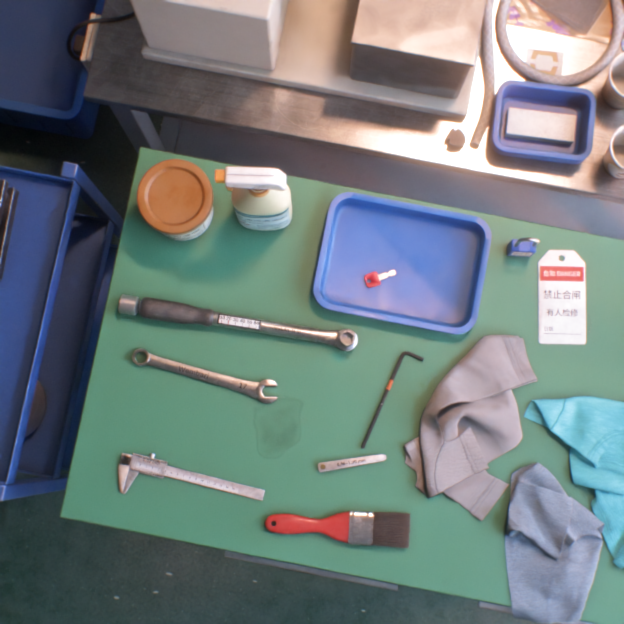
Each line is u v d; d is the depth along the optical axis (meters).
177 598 2.485
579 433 1.697
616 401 1.708
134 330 1.729
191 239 1.746
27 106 2.377
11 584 2.487
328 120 1.790
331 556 1.691
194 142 2.400
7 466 1.744
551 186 1.783
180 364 1.716
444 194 2.388
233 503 1.700
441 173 2.394
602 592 1.686
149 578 2.490
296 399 1.718
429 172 2.394
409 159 1.790
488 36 1.766
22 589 2.486
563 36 1.807
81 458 1.707
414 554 1.692
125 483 1.698
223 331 1.730
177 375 1.722
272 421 1.714
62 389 2.073
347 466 1.699
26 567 2.491
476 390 1.709
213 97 1.793
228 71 1.777
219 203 1.753
